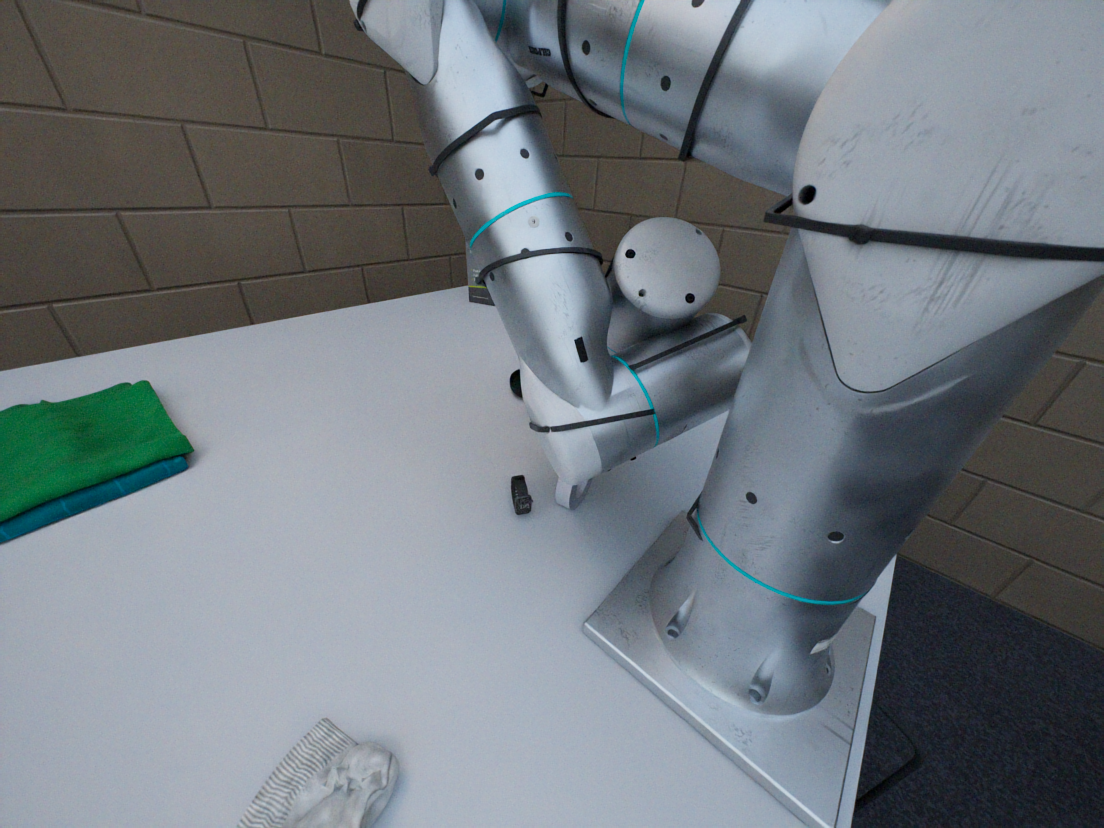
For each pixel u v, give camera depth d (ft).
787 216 0.579
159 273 3.687
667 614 1.154
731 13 0.741
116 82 3.105
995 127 0.425
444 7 0.958
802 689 1.000
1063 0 0.374
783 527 0.791
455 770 0.925
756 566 0.866
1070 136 0.399
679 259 1.154
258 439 1.958
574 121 5.634
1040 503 3.901
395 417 2.190
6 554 1.346
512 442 2.046
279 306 4.504
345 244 4.765
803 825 0.875
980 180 0.445
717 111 0.815
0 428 1.804
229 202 3.857
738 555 0.893
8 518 1.389
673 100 0.862
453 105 1.004
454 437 2.057
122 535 1.435
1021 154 0.421
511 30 1.102
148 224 3.518
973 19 0.409
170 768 0.902
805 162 0.542
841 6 0.686
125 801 0.853
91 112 3.073
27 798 0.850
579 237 1.092
